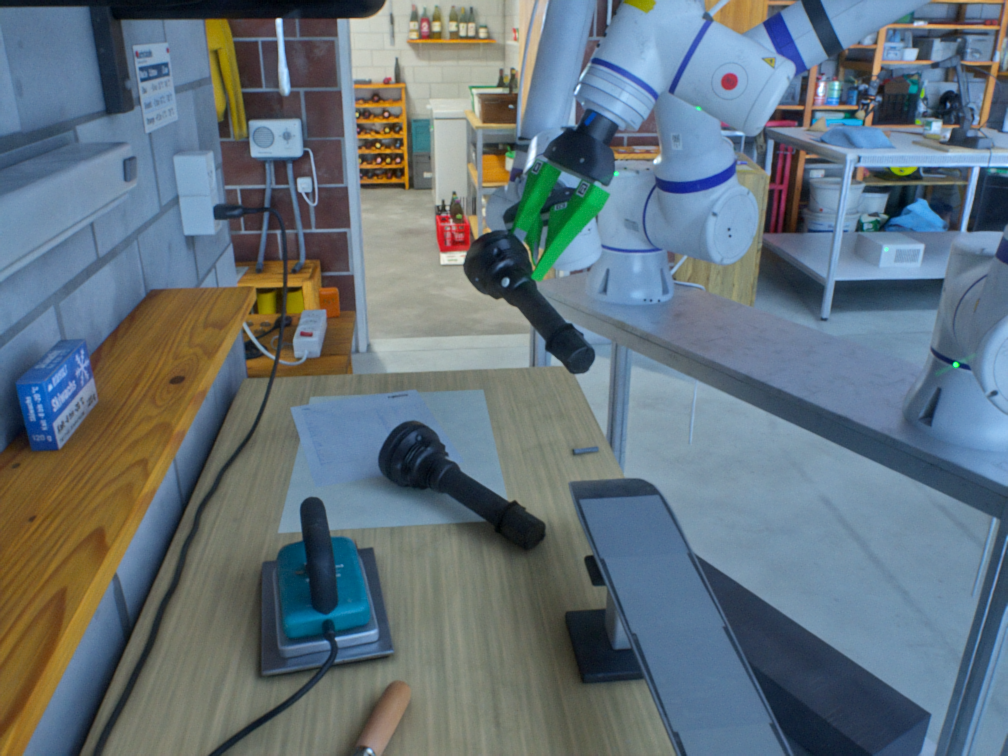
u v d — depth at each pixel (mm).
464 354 3994
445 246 5721
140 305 1008
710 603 753
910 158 4105
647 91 1047
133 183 831
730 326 1716
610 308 1820
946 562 2463
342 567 900
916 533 2604
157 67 1129
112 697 800
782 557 2487
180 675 828
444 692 810
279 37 3369
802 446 3139
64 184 662
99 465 645
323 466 1219
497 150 5859
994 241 1206
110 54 907
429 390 1472
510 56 7391
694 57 1018
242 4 911
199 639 877
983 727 1880
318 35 3453
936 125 4691
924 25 5465
